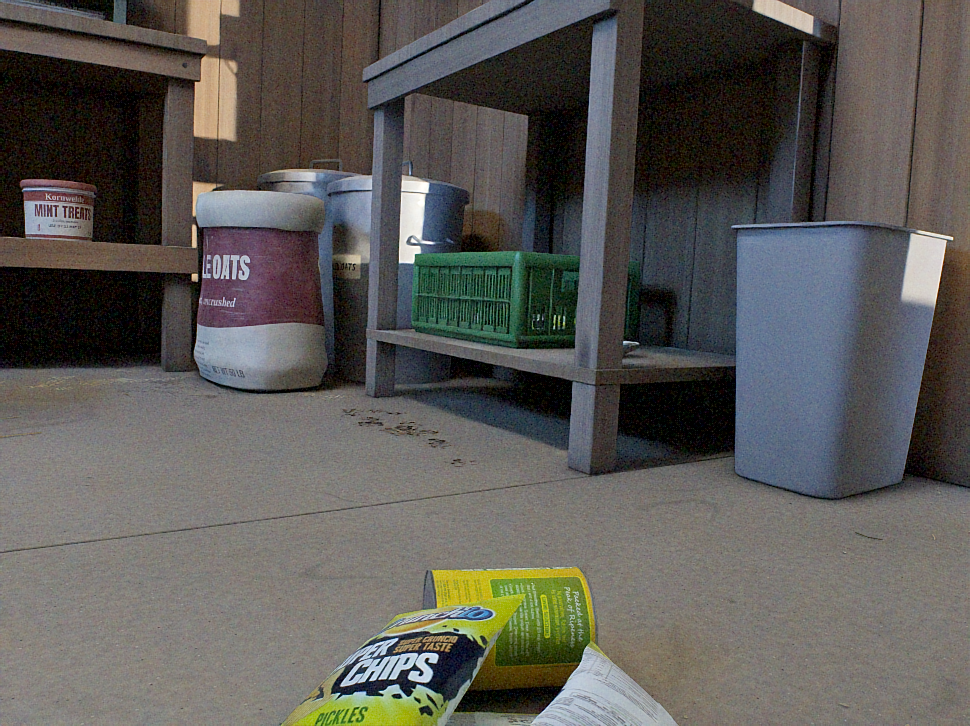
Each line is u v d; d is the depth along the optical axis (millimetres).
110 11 2031
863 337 920
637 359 1201
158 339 2309
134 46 1723
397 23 2542
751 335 1022
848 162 1190
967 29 1027
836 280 913
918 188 1097
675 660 517
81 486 858
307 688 459
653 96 1552
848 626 580
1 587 574
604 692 336
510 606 390
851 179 1187
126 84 2117
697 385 1470
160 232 2343
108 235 2260
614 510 871
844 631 571
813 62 1203
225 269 1611
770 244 986
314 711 348
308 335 1636
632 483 999
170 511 787
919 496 990
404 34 2499
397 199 1599
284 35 2480
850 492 969
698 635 557
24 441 1061
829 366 930
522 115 1942
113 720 412
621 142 992
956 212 1052
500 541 748
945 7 1051
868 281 905
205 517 774
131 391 1544
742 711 454
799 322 960
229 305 1600
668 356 1288
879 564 723
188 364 1903
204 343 1675
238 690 452
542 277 1308
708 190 1435
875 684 490
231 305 1597
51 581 592
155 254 1804
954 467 1062
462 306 1444
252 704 438
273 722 421
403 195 1790
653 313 1566
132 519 754
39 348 2193
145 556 658
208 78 2364
